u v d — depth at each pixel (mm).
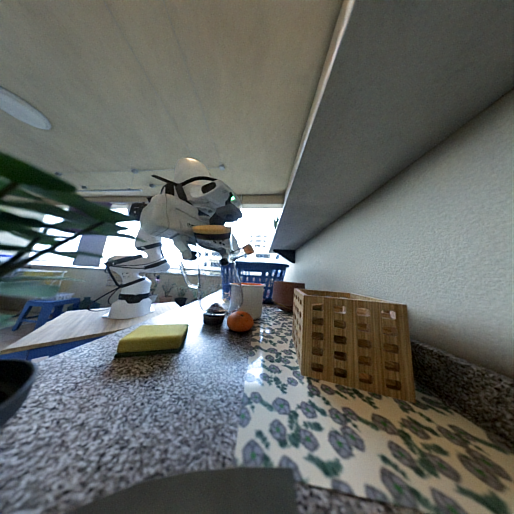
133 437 99
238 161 1326
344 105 150
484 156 145
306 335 179
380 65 121
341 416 123
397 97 141
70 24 626
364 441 105
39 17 613
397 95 140
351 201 329
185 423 110
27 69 781
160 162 1397
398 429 115
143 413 116
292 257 933
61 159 1438
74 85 839
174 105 909
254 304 372
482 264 140
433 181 189
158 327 235
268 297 612
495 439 112
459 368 139
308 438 104
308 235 604
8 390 76
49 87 855
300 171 247
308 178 263
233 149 1202
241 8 564
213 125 1017
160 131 1085
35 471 80
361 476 86
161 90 837
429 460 96
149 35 643
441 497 79
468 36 105
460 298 154
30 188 70
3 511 67
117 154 1331
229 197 218
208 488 67
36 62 752
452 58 115
